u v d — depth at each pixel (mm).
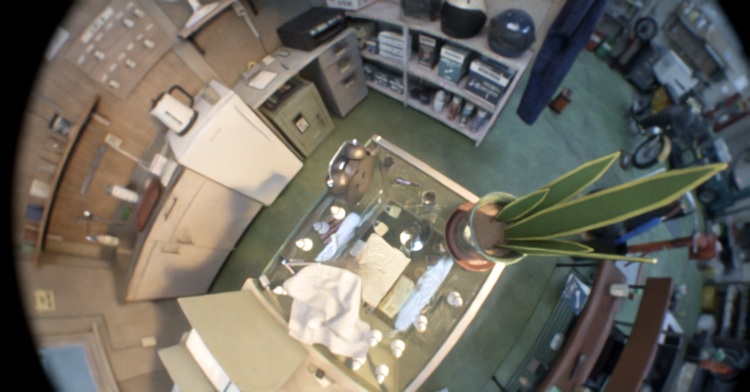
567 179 178
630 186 99
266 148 1062
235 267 1304
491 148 1471
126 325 439
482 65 891
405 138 1530
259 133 954
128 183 582
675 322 811
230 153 856
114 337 331
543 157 1431
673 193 62
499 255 303
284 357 290
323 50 964
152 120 588
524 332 1076
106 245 512
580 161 1408
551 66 766
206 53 652
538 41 709
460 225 352
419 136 1529
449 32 824
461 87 1132
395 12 926
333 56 1058
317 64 1056
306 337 355
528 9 596
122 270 541
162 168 668
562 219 183
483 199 297
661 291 456
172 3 317
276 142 1104
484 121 1445
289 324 362
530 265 1203
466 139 1503
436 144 1500
